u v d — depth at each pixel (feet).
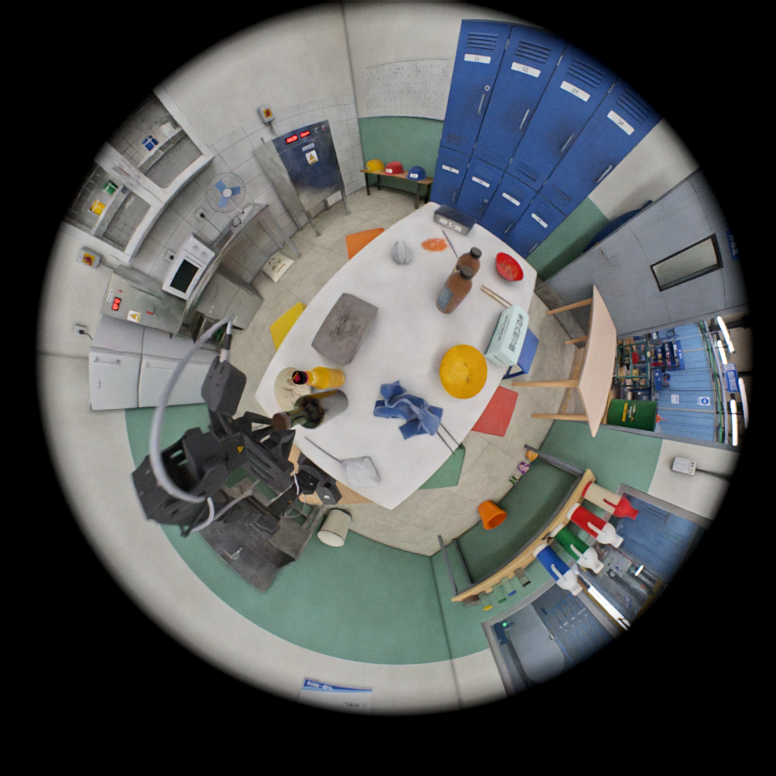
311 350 1.606
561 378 3.892
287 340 1.624
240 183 1.297
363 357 1.594
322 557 1.643
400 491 1.395
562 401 3.767
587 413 1.405
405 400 1.465
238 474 2.316
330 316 1.431
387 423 1.511
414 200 4.958
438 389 1.551
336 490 1.707
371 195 5.055
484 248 1.796
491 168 1.581
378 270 1.722
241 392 0.326
